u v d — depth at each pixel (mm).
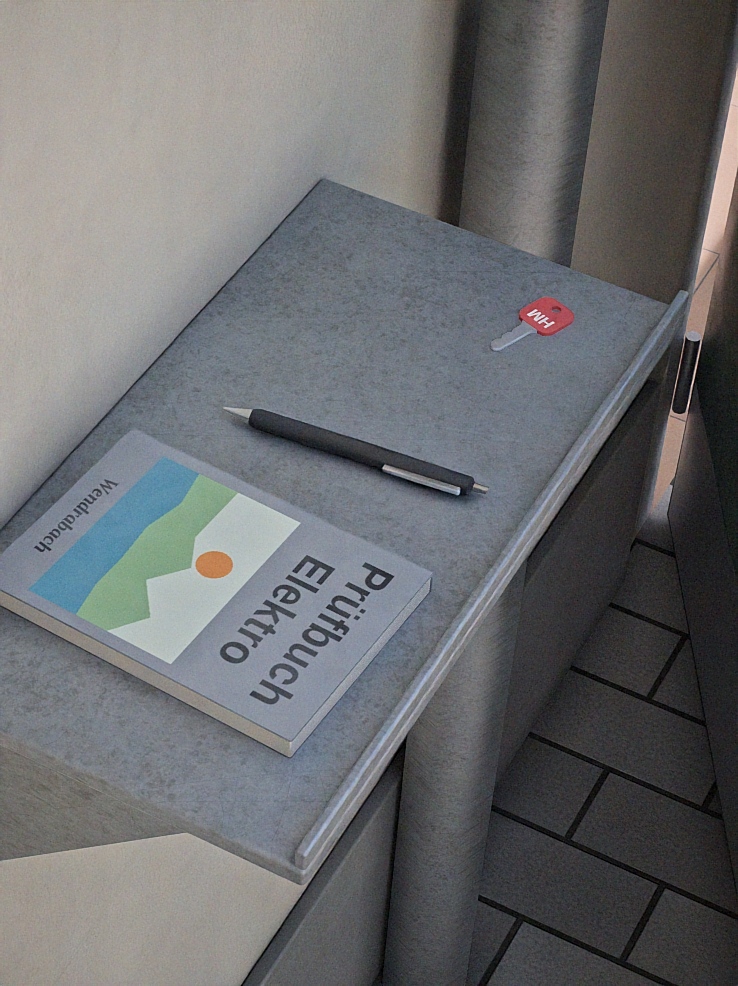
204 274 1211
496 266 1259
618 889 2186
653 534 2517
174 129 1115
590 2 1354
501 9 1362
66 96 1007
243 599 1062
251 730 1018
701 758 2302
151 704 1032
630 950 2139
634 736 2317
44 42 972
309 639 1048
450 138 1482
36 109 987
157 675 1032
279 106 1218
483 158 1439
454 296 1240
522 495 1137
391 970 2070
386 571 1079
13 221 1005
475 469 1148
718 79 2078
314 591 1068
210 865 1589
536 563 2090
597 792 2266
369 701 1040
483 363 1203
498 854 2207
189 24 1088
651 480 2475
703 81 2031
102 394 1152
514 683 2167
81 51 1004
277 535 1092
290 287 1238
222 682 1027
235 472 1138
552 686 2329
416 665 1056
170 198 1139
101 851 1388
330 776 1009
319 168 1300
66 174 1033
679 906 2176
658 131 1953
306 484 1134
